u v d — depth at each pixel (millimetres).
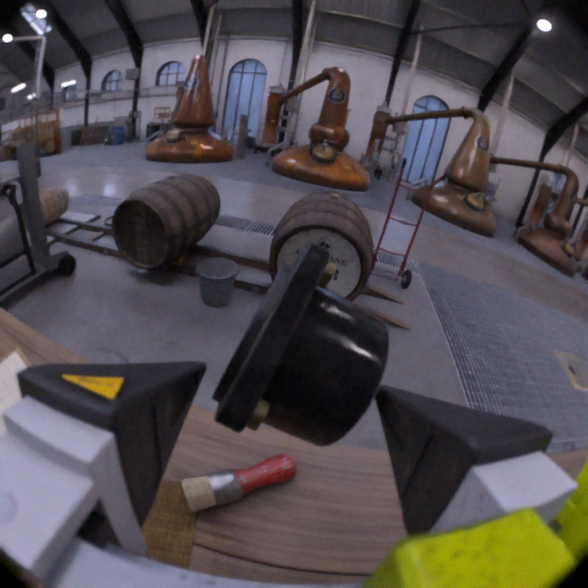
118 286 1866
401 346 1869
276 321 73
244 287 2110
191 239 2001
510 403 1504
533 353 2062
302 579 177
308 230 1563
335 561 197
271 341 71
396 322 2049
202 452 285
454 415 56
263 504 246
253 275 2316
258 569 182
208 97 6226
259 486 248
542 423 1350
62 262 1724
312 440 85
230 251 2446
